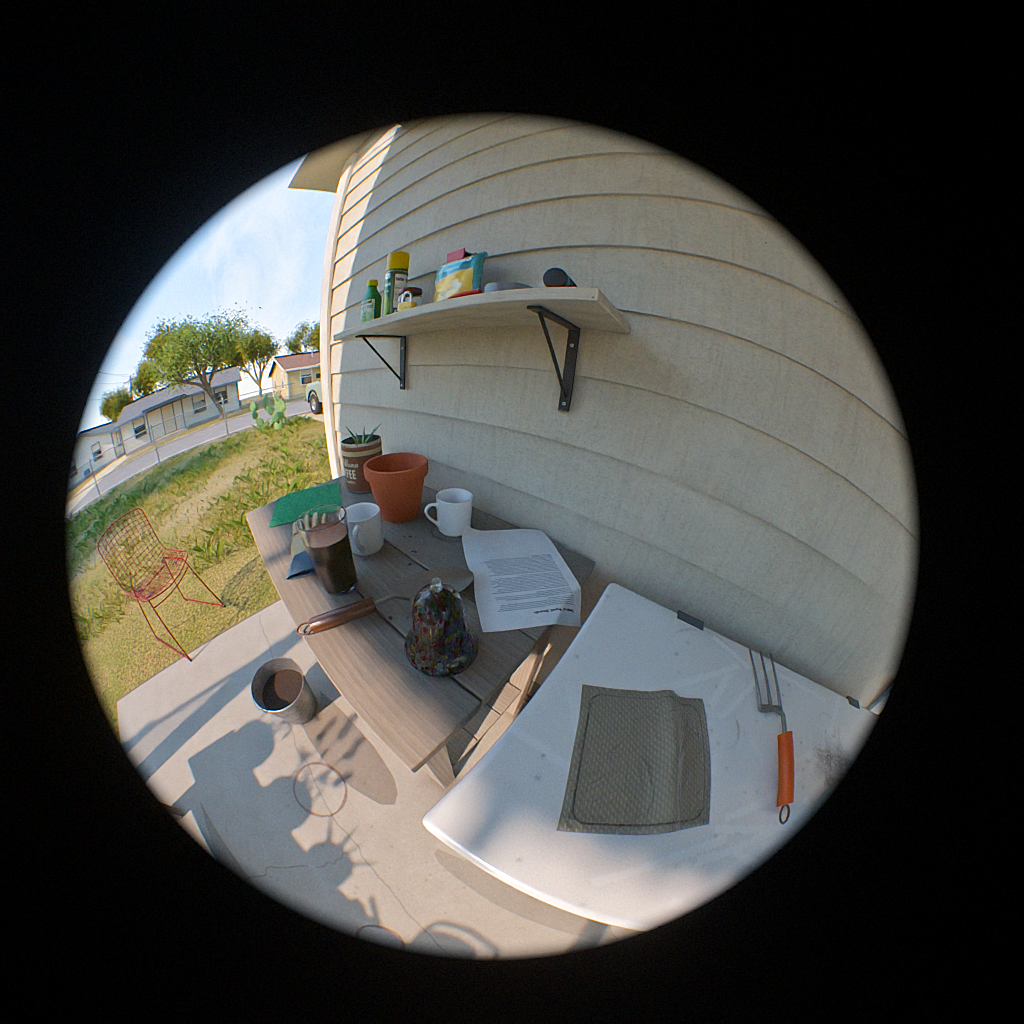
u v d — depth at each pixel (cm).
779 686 26.8
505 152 22.4
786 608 35.7
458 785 21.2
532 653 74.2
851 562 22.8
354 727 87.6
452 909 30.8
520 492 71.0
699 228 18.3
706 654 35.2
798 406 24.2
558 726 27.4
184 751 45.0
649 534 52.9
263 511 67.6
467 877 43.1
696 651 35.9
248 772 54.9
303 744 75.0
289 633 119.3
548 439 59.9
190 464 359.9
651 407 43.1
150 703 50.5
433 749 26.4
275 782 56.8
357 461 74.2
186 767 39.5
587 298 25.2
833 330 12.1
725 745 21.6
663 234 23.2
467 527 64.2
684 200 15.6
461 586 49.0
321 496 76.8
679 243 22.6
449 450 79.6
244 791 47.1
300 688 84.2
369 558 55.1
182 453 441.6
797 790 10.5
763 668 29.7
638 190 18.7
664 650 36.6
